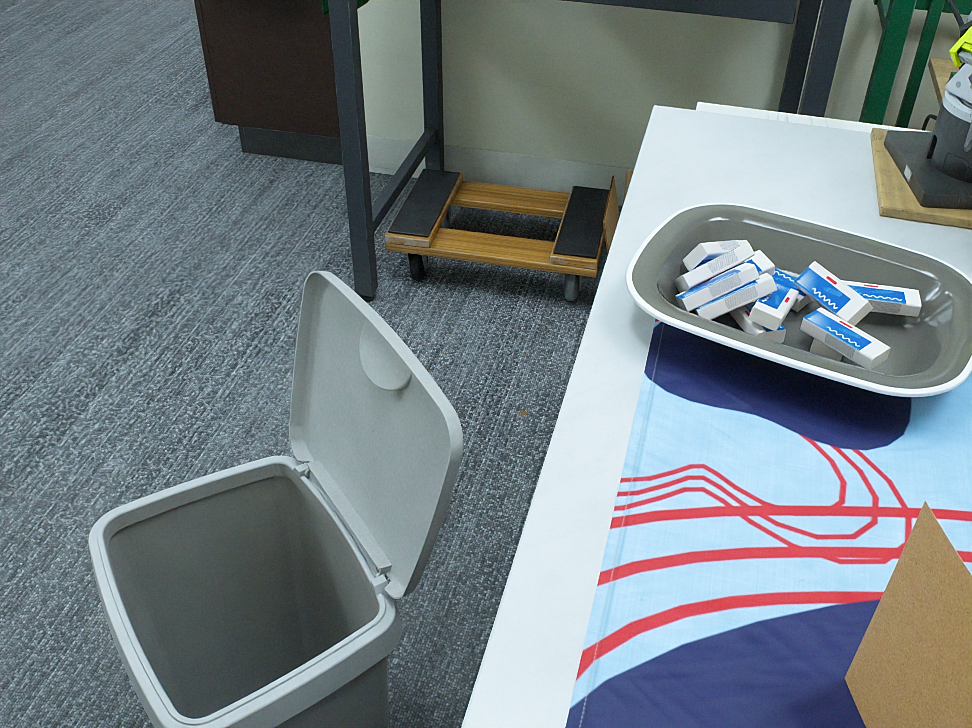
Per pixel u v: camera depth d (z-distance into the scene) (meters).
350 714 1.001
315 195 2.459
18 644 1.413
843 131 1.086
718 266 0.786
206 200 2.438
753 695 0.530
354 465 1.023
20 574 1.514
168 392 1.860
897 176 0.979
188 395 1.854
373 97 2.430
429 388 0.846
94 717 1.323
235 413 1.815
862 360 0.721
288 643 1.308
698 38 2.128
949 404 0.721
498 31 2.238
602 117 2.306
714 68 2.161
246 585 1.210
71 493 1.651
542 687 0.535
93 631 1.433
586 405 0.719
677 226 0.839
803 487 0.653
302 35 2.377
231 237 2.300
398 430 0.935
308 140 2.566
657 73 2.203
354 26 1.718
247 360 1.938
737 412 0.712
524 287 2.145
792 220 0.848
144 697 0.883
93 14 3.509
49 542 1.566
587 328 0.793
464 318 2.053
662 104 2.247
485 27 2.239
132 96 2.935
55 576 1.512
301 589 1.251
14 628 1.435
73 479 1.677
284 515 1.168
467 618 1.460
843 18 1.478
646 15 2.126
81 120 2.804
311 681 0.895
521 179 2.464
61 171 2.558
